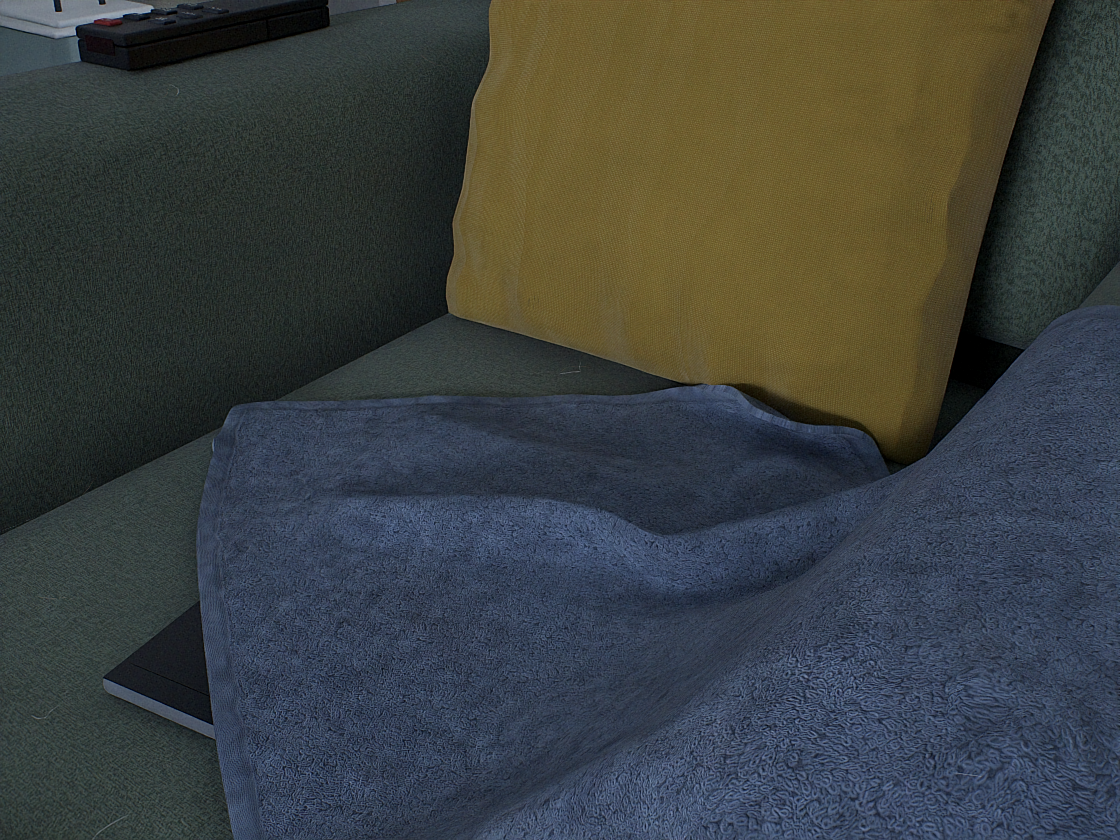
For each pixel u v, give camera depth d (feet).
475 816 1.148
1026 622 0.836
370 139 2.525
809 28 2.008
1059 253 2.240
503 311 2.557
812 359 2.074
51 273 1.994
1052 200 2.214
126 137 2.099
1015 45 1.948
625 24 2.223
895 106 1.954
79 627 1.739
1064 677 0.780
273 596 1.720
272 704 1.523
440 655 1.605
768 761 0.800
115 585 1.830
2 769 1.522
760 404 2.134
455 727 1.471
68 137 2.029
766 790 0.783
